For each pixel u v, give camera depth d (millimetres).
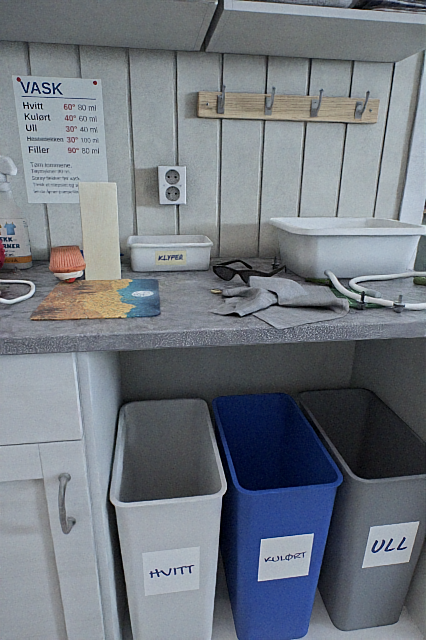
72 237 1131
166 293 823
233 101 1062
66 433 678
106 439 863
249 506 852
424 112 1147
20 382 637
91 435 707
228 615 1094
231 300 767
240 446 1252
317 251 922
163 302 764
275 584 950
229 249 1206
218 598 1138
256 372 1331
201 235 1130
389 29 859
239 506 870
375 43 949
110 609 846
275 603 974
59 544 750
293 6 783
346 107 1107
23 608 798
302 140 1139
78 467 702
